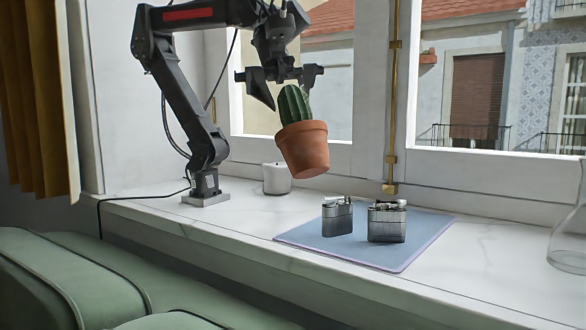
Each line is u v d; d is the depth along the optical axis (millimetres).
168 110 1079
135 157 1014
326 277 536
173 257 817
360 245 600
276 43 696
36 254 667
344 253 570
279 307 644
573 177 643
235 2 737
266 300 661
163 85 844
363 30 830
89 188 975
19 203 1367
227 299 609
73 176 852
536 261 543
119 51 950
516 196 699
